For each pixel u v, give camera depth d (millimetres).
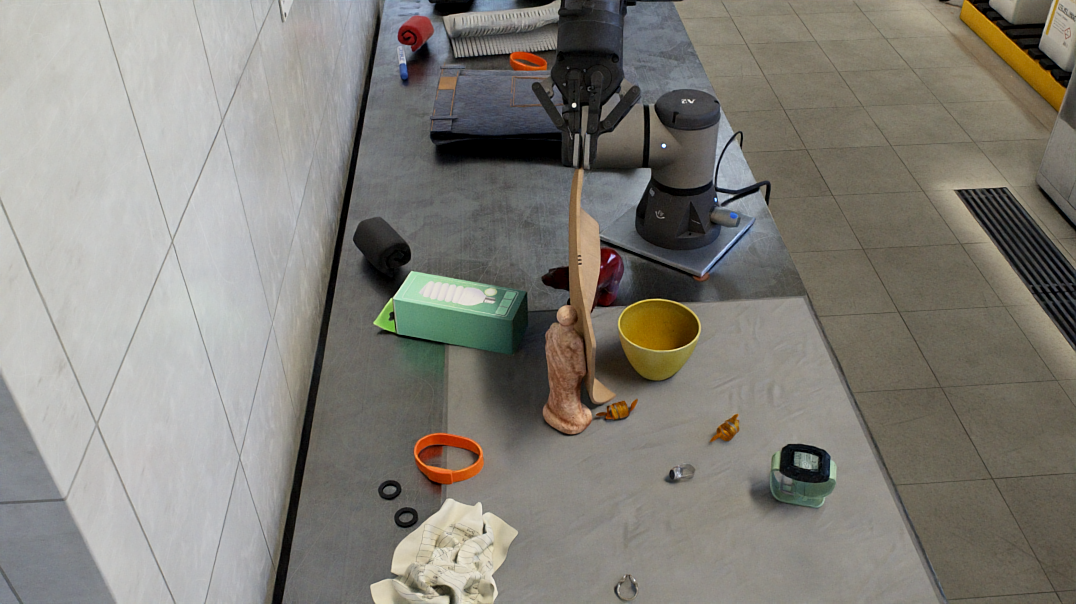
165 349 722
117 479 620
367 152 1660
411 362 1230
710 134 1308
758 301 1312
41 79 543
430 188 1562
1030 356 2468
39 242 531
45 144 544
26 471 530
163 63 750
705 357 1225
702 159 1326
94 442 588
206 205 843
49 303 539
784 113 3538
